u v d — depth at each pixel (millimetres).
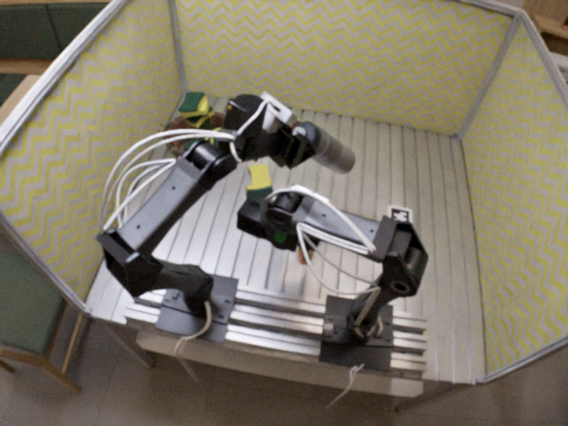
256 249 1214
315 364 1015
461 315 1103
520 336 879
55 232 883
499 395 1626
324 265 1181
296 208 729
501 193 1125
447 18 1152
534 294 858
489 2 1056
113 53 992
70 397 1535
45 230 841
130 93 1145
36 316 1303
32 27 1922
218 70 1490
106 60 966
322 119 1551
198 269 937
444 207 1330
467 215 1316
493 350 997
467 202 1349
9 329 1262
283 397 1612
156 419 1522
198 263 1163
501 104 1192
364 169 1410
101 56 937
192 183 661
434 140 1522
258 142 749
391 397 1625
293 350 989
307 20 1259
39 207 805
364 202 1324
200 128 1328
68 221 935
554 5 1443
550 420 1546
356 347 994
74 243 978
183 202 662
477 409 1591
